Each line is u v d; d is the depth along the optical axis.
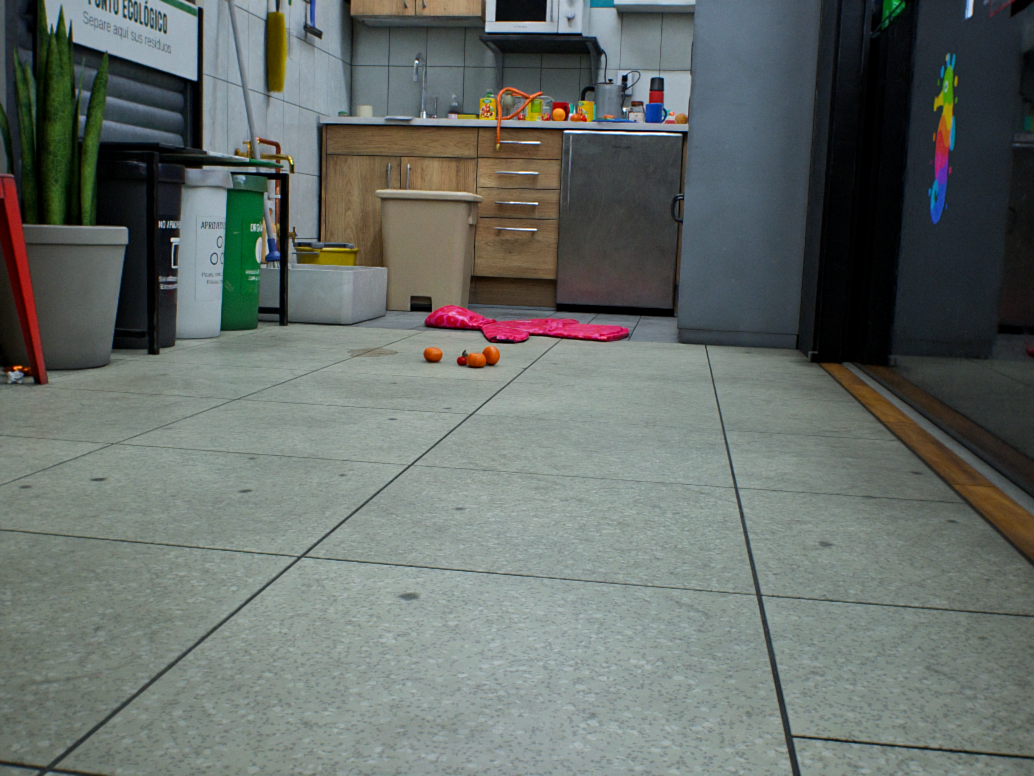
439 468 1.679
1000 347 1.810
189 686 0.857
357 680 0.882
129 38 3.360
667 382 2.775
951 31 2.270
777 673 0.932
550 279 5.207
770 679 0.914
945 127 2.282
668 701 0.864
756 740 0.800
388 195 4.735
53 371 2.565
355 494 1.496
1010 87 1.828
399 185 5.192
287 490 1.504
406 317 4.489
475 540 1.296
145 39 3.460
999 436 1.787
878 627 1.047
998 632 1.043
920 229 2.477
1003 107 1.864
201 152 3.105
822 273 3.335
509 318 4.635
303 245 4.694
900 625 1.055
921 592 1.158
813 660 0.959
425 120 5.091
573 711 0.840
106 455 1.679
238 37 4.054
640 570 1.203
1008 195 1.810
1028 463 1.632
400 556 1.222
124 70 3.422
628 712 0.841
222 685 0.862
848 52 3.239
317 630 0.988
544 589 1.126
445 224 4.753
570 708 0.845
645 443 1.945
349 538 1.284
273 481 1.553
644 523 1.401
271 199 4.674
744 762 0.766
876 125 3.132
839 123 3.271
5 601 1.027
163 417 2.022
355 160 5.208
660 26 5.398
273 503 1.431
